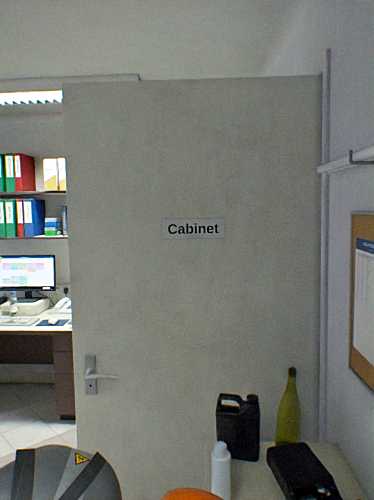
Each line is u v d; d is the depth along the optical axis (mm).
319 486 1018
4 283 3506
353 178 1103
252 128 1378
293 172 1385
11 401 3423
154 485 1501
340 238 1217
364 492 1057
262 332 1436
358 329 1049
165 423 1479
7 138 3611
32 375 3776
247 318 1434
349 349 1112
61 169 3238
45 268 3476
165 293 1438
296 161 1381
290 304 1424
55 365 3007
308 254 1406
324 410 1388
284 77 1359
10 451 2706
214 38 2049
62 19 1813
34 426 3016
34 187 3578
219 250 1417
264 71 2518
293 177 1386
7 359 3684
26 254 3690
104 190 1416
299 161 1381
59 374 3011
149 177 1405
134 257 1431
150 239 1424
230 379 1455
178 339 1450
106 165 1408
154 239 1423
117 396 1478
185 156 1394
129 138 1397
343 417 1213
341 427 1233
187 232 1413
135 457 1495
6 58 2257
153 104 1384
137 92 1383
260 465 1176
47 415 3175
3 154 3352
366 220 988
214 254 1419
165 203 1411
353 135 1099
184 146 1392
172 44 2112
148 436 1486
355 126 1083
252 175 1391
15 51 2162
